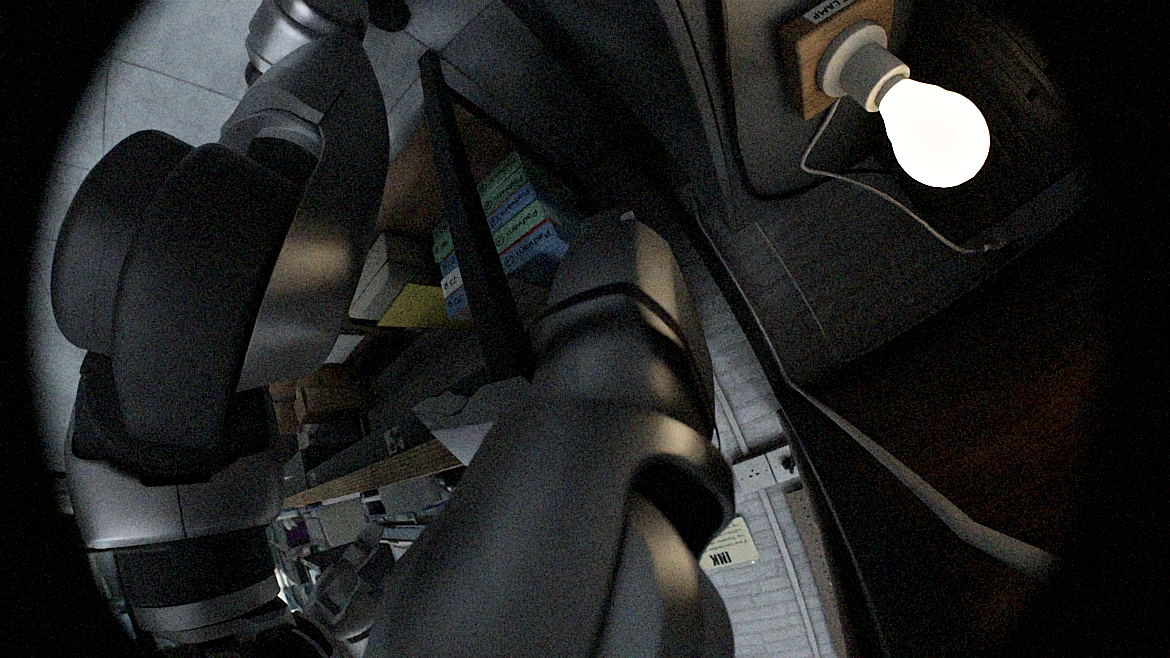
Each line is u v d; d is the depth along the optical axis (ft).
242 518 0.275
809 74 0.460
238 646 0.210
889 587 0.219
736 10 0.363
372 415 5.293
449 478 1.006
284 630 0.366
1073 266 0.497
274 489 0.346
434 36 1.464
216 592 0.206
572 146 2.856
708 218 2.541
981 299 1.220
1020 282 0.927
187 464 0.243
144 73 0.578
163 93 0.759
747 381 2.274
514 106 2.224
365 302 2.168
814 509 0.657
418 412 0.424
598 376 0.214
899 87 0.337
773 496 2.039
